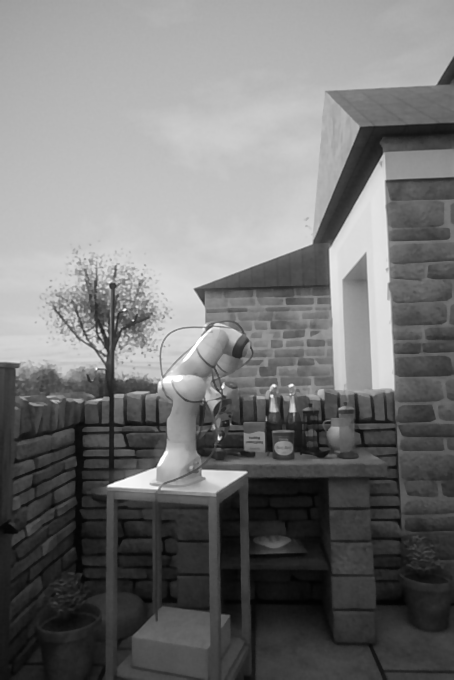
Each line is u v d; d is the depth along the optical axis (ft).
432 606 7.243
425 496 8.404
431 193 8.882
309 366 21.457
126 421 8.970
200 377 6.321
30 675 6.340
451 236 8.802
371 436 8.547
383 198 9.075
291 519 8.489
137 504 8.669
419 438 8.504
